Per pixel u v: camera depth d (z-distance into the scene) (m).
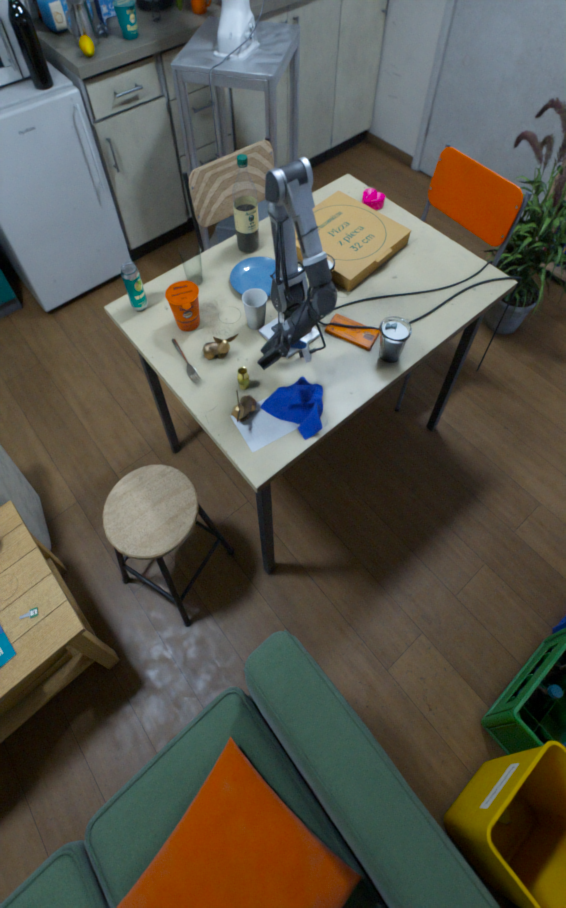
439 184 1.854
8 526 1.430
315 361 1.326
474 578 1.772
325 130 3.023
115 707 1.571
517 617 1.699
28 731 1.541
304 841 0.967
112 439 2.111
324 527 1.884
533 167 2.603
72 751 1.511
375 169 3.193
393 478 1.991
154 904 0.922
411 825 0.915
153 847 1.038
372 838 0.907
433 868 0.883
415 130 3.044
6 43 1.838
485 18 2.429
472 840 1.165
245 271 1.519
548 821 1.340
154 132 2.318
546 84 2.365
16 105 1.889
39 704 1.446
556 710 1.481
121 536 1.375
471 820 1.176
